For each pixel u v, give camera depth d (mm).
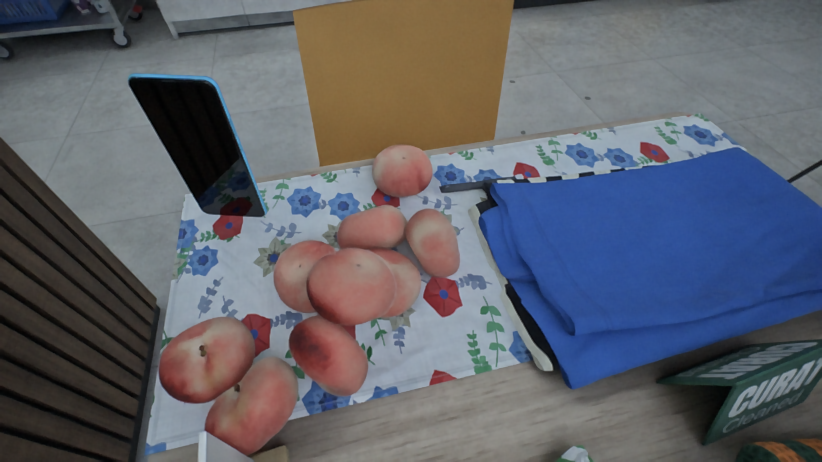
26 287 692
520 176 462
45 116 1825
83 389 785
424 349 333
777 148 1659
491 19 699
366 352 331
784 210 388
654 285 350
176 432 293
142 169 1587
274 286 351
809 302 323
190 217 430
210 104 317
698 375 293
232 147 351
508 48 2237
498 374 320
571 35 2339
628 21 2460
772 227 382
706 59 2148
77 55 2200
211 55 2195
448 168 479
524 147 505
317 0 2326
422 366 324
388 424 296
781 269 356
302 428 295
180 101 317
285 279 335
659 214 405
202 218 429
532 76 2040
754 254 372
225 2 2224
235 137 344
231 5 2243
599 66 2103
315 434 292
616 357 298
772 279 344
